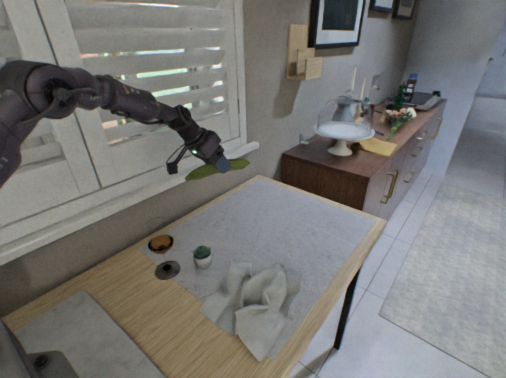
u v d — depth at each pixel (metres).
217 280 0.709
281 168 1.435
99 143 0.694
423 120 1.837
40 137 0.782
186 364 0.531
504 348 1.283
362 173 1.151
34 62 0.341
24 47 0.530
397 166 1.531
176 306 0.644
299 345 0.559
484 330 1.361
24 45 0.529
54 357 0.486
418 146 1.932
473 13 2.208
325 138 1.545
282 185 1.152
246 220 0.936
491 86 6.056
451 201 2.401
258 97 1.108
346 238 0.846
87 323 0.592
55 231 0.645
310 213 0.967
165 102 0.807
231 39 0.913
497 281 1.626
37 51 0.546
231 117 1.032
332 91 1.610
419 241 1.947
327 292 0.672
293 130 1.406
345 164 1.233
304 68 1.201
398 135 1.573
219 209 0.998
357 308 1.487
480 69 2.317
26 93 0.329
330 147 1.397
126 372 0.504
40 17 0.541
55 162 0.636
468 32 2.272
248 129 1.124
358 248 0.807
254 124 1.144
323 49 1.380
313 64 1.167
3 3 0.491
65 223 0.669
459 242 1.932
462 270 1.705
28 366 0.390
